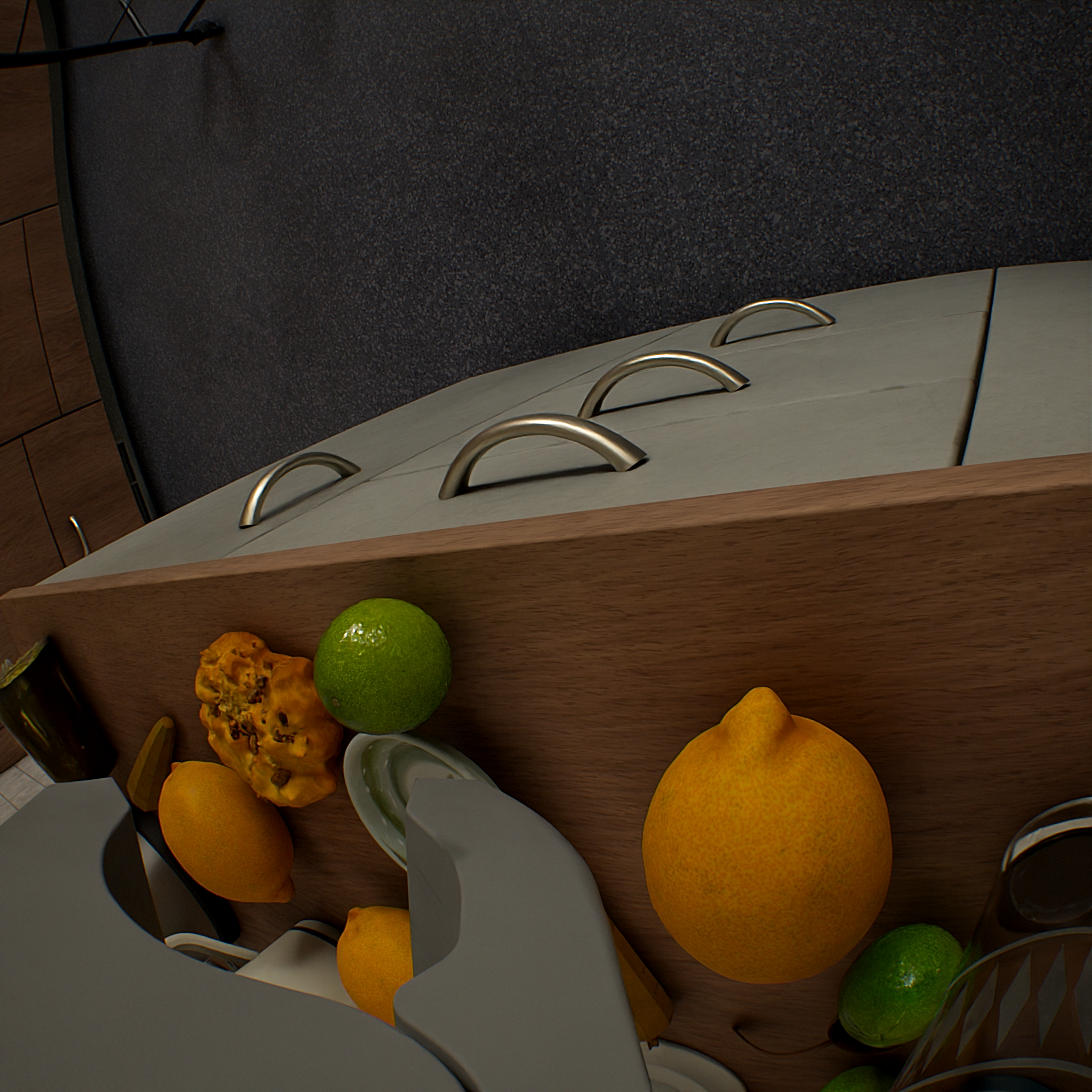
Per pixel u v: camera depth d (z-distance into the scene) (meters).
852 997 0.230
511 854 0.107
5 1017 0.051
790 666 0.245
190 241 1.620
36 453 1.710
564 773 0.317
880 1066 0.297
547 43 1.050
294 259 1.478
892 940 0.238
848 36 0.827
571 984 0.077
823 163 0.939
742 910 0.199
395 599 0.305
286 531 0.484
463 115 1.174
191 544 0.567
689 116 1.003
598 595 0.273
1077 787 0.203
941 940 0.230
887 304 0.688
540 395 0.739
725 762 0.212
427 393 1.439
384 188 1.308
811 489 0.237
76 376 1.808
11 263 1.605
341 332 1.488
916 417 0.303
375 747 0.351
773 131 0.954
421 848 0.119
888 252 0.946
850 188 0.935
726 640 0.254
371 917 0.395
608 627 0.276
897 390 0.356
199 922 0.586
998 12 0.678
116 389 2.005
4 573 1.617
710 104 0.980
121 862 0.103
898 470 0.251
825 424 0.335
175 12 1.375
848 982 0.237
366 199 1.336
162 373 1.853
